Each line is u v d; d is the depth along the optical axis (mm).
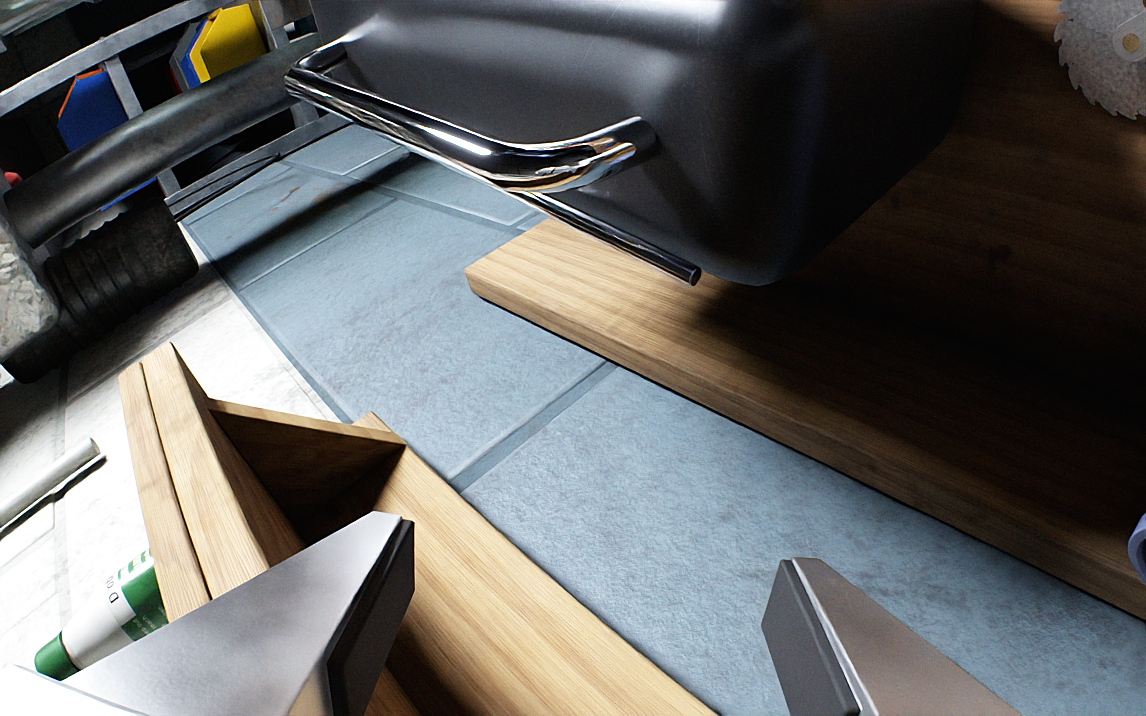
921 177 254
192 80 1264
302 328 513
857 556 239
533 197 193
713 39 120
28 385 600
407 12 196
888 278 298
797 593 84
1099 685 166
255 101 650
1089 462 209
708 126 133
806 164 136
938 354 279
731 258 156
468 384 393
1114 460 205
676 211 157
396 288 526
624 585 256
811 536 252
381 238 629
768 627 92
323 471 297
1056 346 242
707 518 274
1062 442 220
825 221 153
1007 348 264
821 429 263
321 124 1141
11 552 358
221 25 1006
